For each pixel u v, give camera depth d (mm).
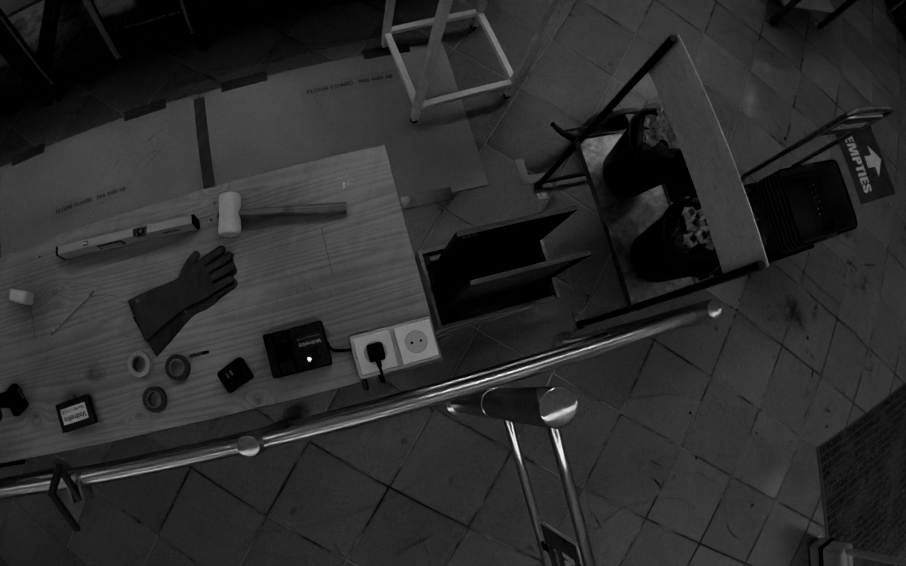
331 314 1333
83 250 1202
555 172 2340
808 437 2371
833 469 2369
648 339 2289
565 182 2341
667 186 1980
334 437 2006
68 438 1148
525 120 2359
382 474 2012
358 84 2252
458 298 1780
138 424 1197
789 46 2818
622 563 2106
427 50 1755
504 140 2325
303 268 1339
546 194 2311
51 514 1712
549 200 2313
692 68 1217
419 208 2209
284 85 2195
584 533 1135
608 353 2246
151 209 1290
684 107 1298
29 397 1140
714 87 2607
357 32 2298
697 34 2659
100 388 1191
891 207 2778
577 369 2212
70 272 1220
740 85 2651
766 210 2075
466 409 1827
